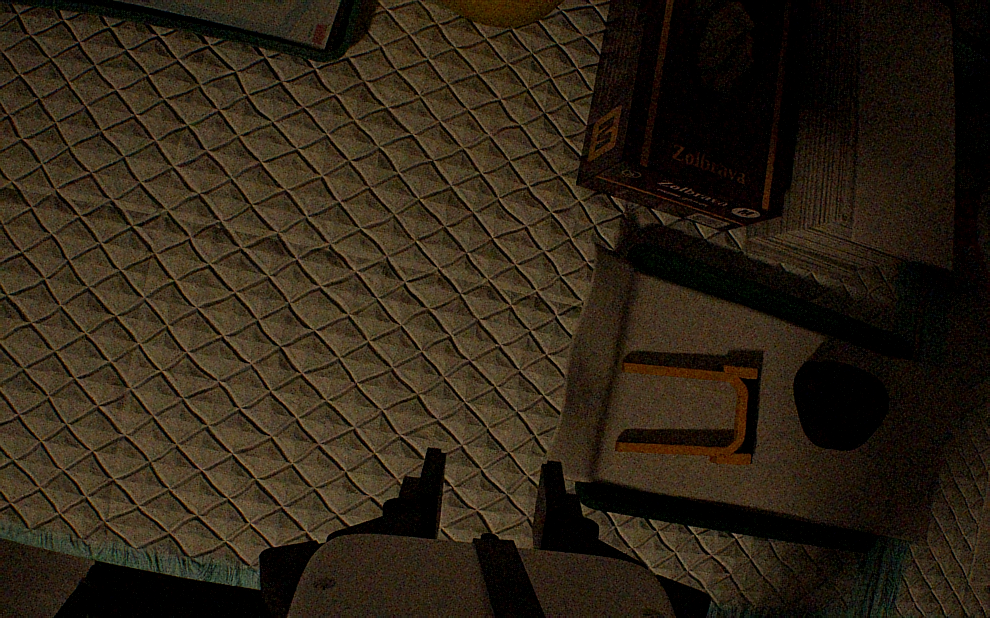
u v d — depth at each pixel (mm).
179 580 1217
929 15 483
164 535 413
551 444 462
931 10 484
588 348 481
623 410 520
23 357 379
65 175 385
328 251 447
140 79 399
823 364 557
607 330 491
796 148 511
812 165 494
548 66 498
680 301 535
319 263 446
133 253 403
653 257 518
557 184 502
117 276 400
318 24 426
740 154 473
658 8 449
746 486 561
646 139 447
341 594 173
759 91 479
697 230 544
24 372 379
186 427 418
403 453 468
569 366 468
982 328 669
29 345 380
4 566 1092
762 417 565
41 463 384
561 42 501
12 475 377
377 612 167
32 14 367
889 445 601
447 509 479
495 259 487
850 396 576
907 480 596
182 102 410
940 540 653
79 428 393
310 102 440
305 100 438
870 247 507
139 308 406
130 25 393
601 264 473
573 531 237
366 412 459
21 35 365
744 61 456
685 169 458
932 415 601
